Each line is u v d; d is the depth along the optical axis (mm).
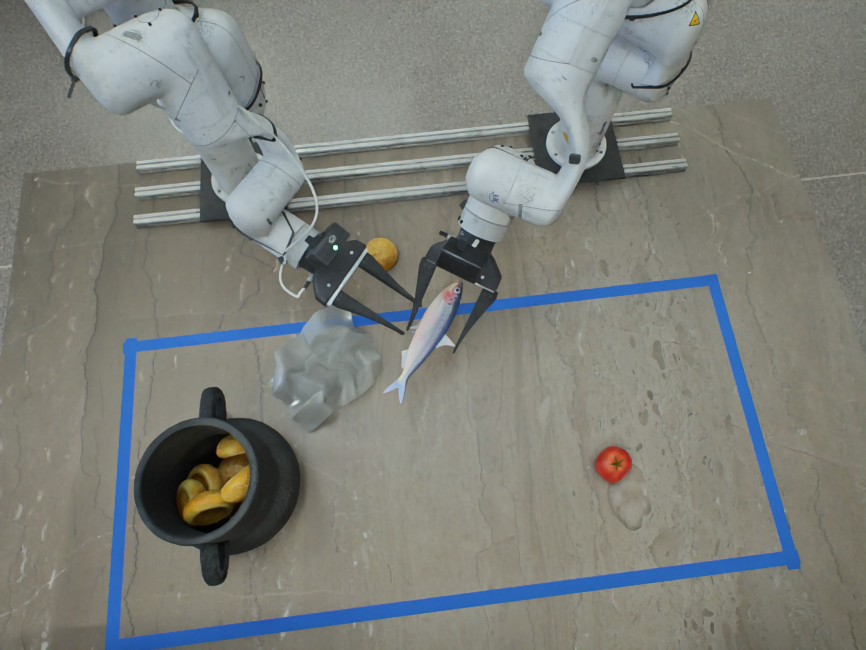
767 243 1191
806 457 1055
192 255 1190
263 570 1000
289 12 2322
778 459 1054
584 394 1094
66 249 1196
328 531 1020
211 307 1154
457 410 1086
